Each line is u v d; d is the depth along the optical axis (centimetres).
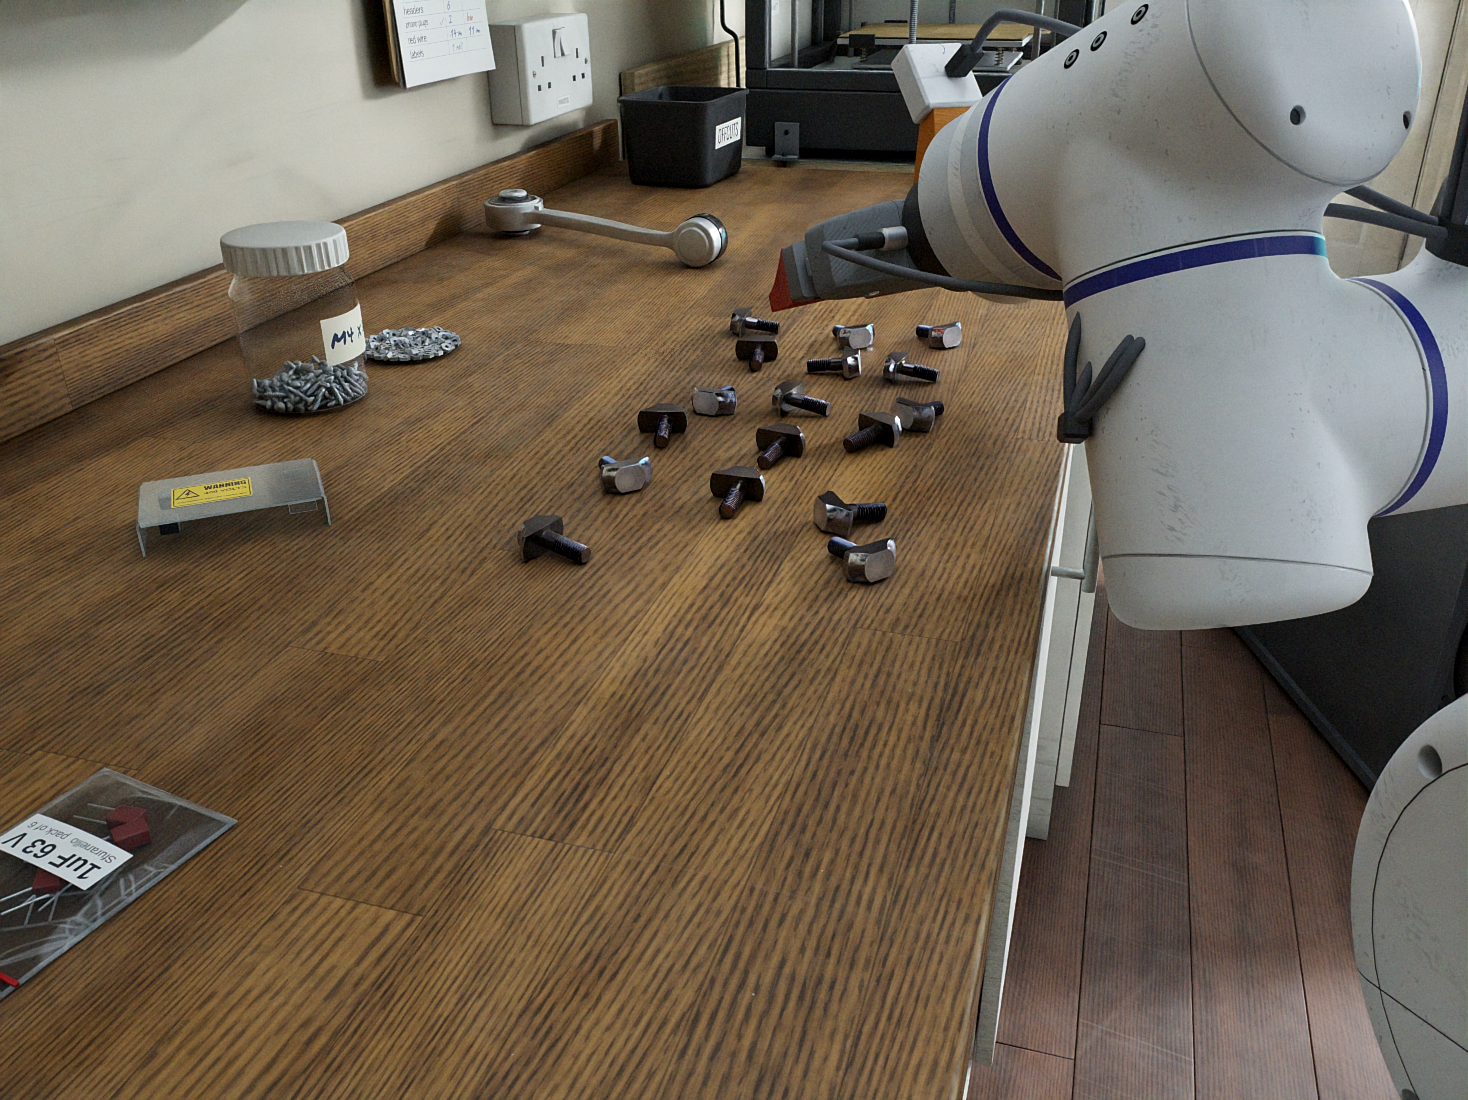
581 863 36.3
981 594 50.4
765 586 51.2
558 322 85.0
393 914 34.5
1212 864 167.5
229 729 42.5
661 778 39.8
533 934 33.8
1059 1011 145.3
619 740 41.7
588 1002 31.6
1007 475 61.1
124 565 53.5
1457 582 158.9
